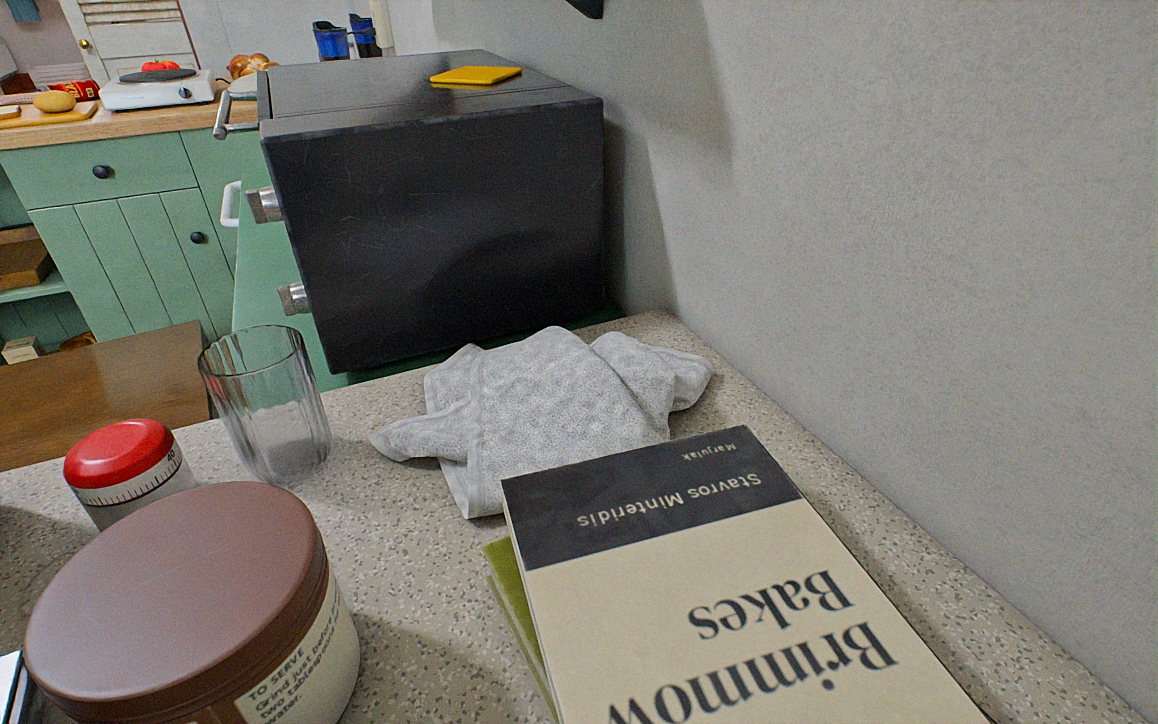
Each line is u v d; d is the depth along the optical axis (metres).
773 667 0.275
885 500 0.423
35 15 6.884
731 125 0.484
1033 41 0.276
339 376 0.652
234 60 1.894
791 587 0.309
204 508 0.303
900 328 0.382
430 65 0.787
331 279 0.572
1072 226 0.280
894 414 0.403
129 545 0.285
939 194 0.336
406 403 0.528
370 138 0.525
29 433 1.245
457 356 0.572
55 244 1.600
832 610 0.297
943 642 0.337
